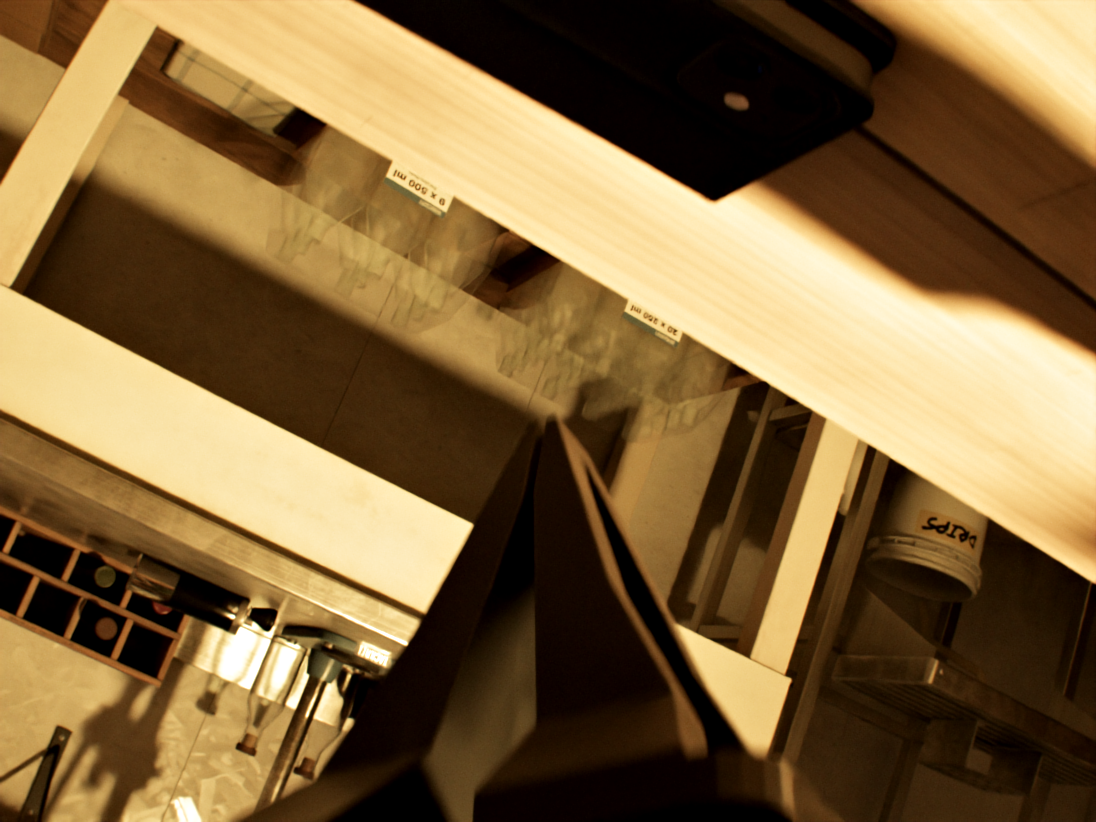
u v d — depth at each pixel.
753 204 0.378
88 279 2.073
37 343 1.388
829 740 2.606
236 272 2.188
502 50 0.314
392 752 0.150
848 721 2.634
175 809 2.021
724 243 0.405
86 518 1.542
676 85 0.304
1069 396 0.412
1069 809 2.894
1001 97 0.291
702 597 2.375
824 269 0.397
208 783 2.051
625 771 0.115
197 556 1.460
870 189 0.348
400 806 0.140
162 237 2.138
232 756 2.075
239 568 1.429
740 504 2.420
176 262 2.144
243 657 2.090
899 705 2.010
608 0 0.280
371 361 2.277
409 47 0.366
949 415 0.459
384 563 1.535
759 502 2.604
